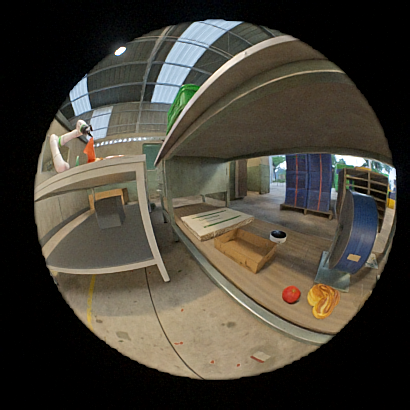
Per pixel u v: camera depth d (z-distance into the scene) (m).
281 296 0.238
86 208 1.982
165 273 0.511
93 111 1.392
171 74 1.874
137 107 2.671
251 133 0.459
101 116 1.798
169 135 0.445
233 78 0.131
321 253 0.371
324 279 0.214
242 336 0.195
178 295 0.441
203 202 1.760
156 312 0.299
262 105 0.224
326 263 0.286
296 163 1.441
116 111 2.137
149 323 0.216
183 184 0.978
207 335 0.213
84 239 0.433
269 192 3.922
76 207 1.388
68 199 1.009
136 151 3.105
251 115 0.292
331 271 0.228
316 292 0.163
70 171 0.164
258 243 0.562
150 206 2.032
